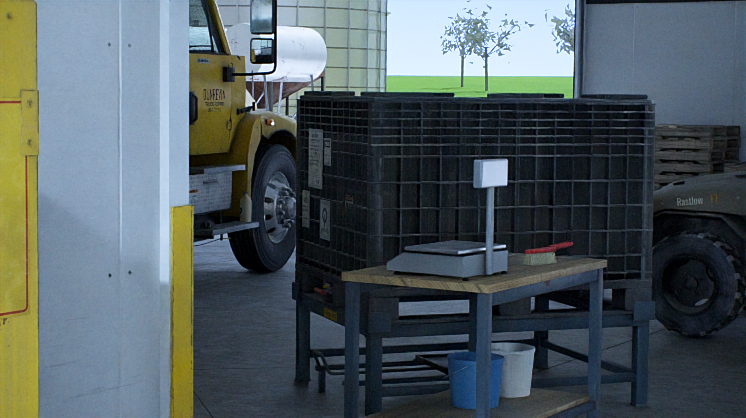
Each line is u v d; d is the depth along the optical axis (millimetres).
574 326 7193
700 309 9417
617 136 7189
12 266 2098
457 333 6992
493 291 5251
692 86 17596
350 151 7070
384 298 6853
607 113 7195
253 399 7419
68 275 2973
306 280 7776
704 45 17492
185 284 3228
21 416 2128
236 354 8674
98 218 3037
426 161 6920
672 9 17670
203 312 10292
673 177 16610
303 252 7764
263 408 7212
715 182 9535
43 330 2922
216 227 11404
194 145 11423
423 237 6943
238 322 9866
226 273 12486
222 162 12068
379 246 6829
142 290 3160
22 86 2098
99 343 3058
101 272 3052
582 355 7874
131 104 3103
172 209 3182
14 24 2080
